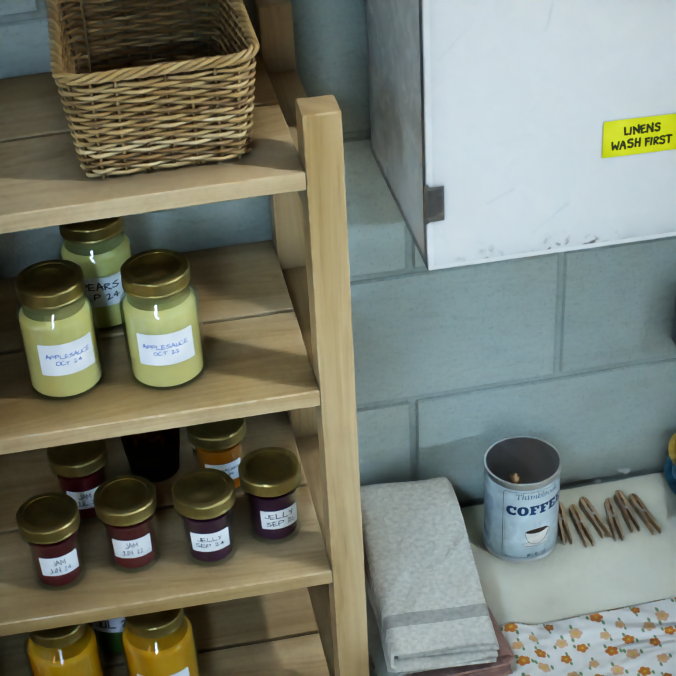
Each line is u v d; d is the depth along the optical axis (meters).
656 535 2.072
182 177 1.436
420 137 1.508
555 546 2.065
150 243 1.815
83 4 1.593
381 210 1.855
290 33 1.650
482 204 1.543
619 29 1.460
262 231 1.838
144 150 1.422
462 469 2.118
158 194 1.414
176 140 1.423
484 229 1.561
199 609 2.050
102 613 1.697
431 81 1.452
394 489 2.052
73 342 1.546
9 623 1.679
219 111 1.410
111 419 1.555
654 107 1.518
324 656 1.969
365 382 1.998
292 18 1.641
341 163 1.435
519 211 1.557
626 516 2.094
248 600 2.061
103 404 1.577
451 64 1.446
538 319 1.997
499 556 2.049
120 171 1.434
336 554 1.716
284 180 1.433
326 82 1.743
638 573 2.012
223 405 1.568
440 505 2.020
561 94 1.489
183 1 1.612
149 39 1.622
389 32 1.581
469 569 1.911
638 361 2.078
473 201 1.539
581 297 1.992
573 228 1.582
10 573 1.745
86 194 1.417
